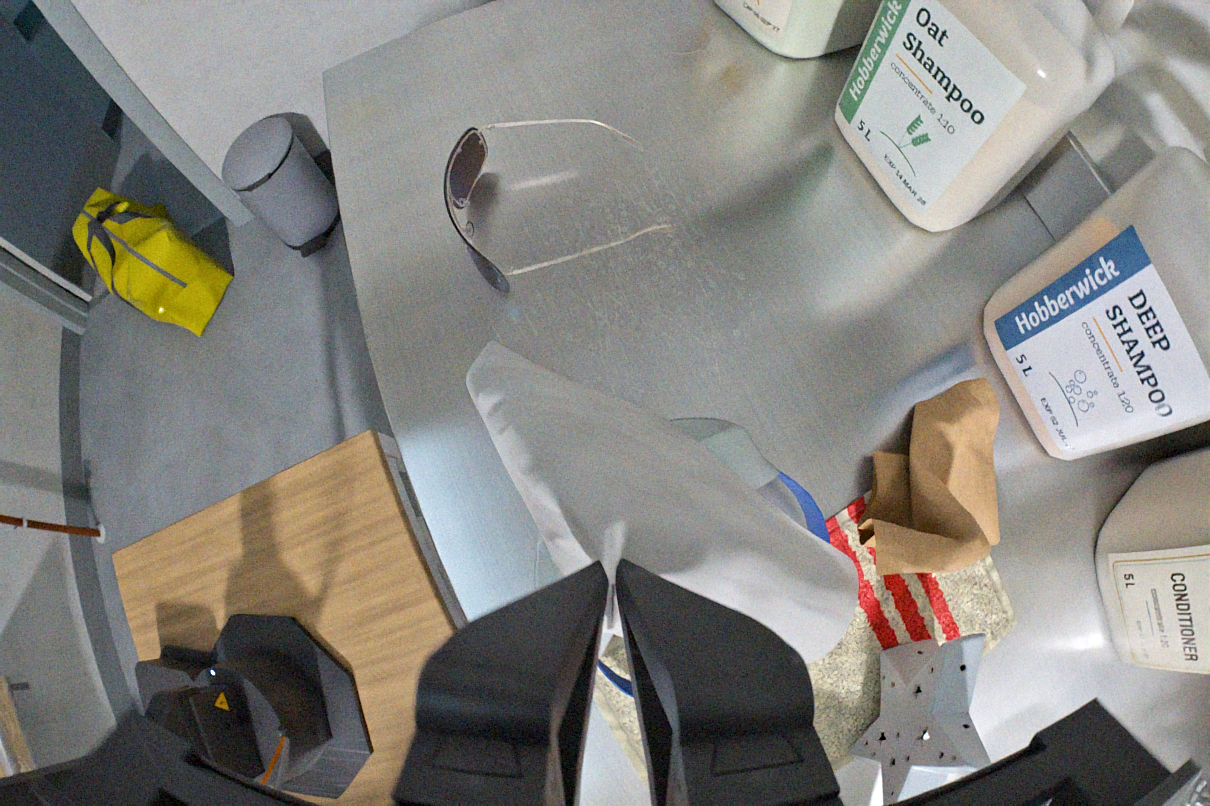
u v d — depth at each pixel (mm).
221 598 364
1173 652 168
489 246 374
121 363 1215
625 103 433
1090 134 320
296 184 1192
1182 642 161
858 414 328
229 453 1134
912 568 224
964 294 366
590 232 379
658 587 97
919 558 227
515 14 489
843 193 400
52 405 992
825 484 309
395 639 371
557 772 52
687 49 466
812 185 402
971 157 296
